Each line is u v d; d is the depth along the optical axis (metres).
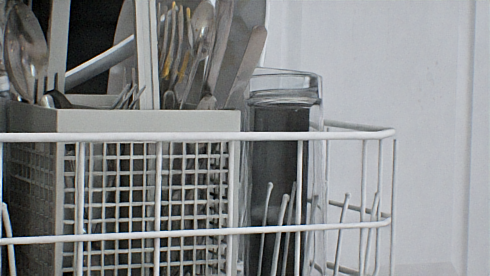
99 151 0.914
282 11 1.368
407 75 1.449
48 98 0.881
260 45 0.894
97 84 1.606
